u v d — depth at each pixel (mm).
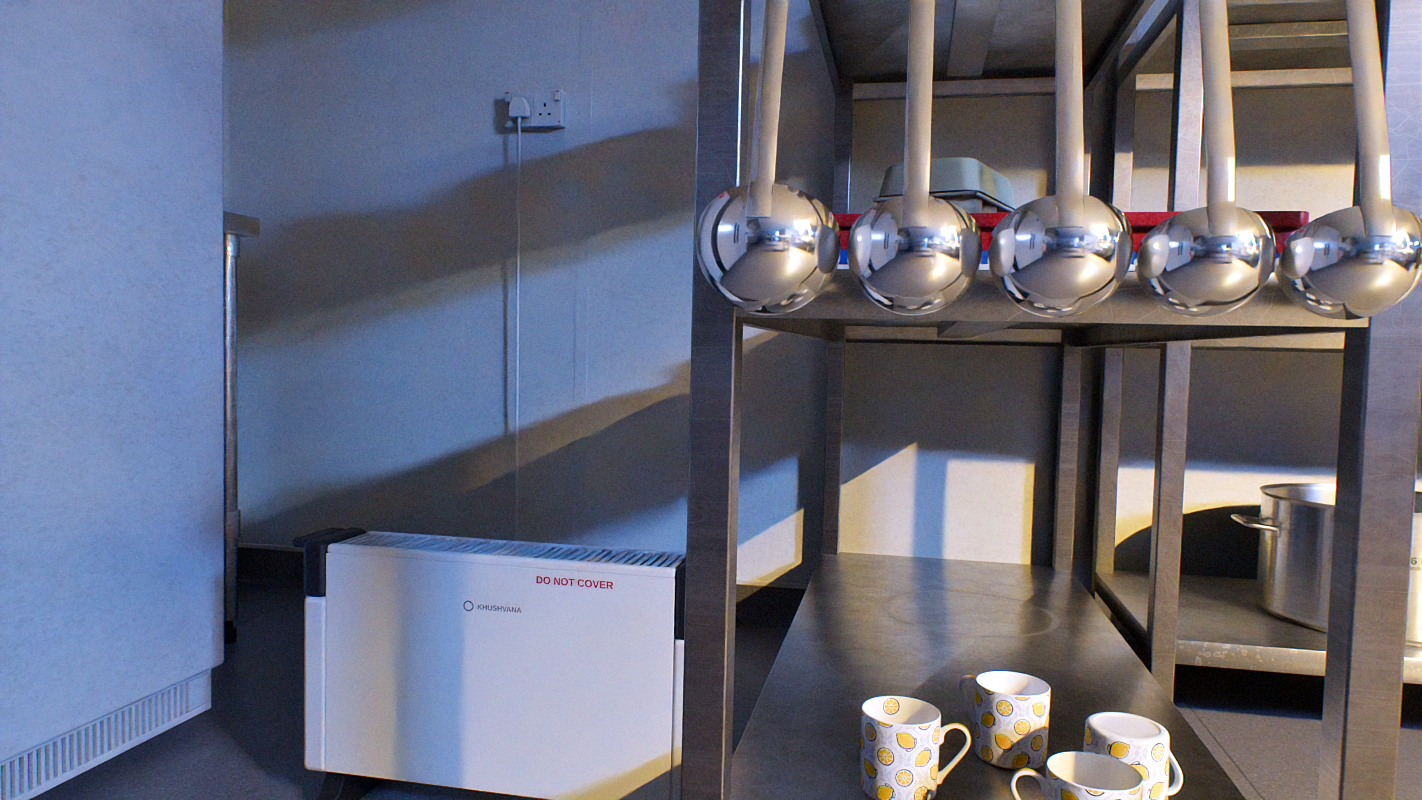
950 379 2124
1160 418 1538
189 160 1433
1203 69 653
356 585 1249
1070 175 645
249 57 2443
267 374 2474
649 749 1177
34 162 1181
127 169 1321
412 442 2399
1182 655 1537
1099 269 640
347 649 1256
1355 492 689
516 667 1208
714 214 688
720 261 686
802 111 2164
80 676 1274
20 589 1182
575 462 2312
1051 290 652
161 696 1463
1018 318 729
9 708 1173
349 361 2425
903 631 1545
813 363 2185
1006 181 993
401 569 1235
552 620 1195
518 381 2334
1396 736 688
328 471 2451
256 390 2483
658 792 1177
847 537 2187
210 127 1474
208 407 1490
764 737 1105
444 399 2376
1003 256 665
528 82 2293
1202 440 2024
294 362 2457
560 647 1195
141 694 1377
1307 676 1948
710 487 783
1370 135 620
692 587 790
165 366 1401
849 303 755
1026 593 1817
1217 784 1011
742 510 2234
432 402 2383
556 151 2287
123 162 1314
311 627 1265
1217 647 1525
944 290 673
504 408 2344
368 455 2426
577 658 1191
